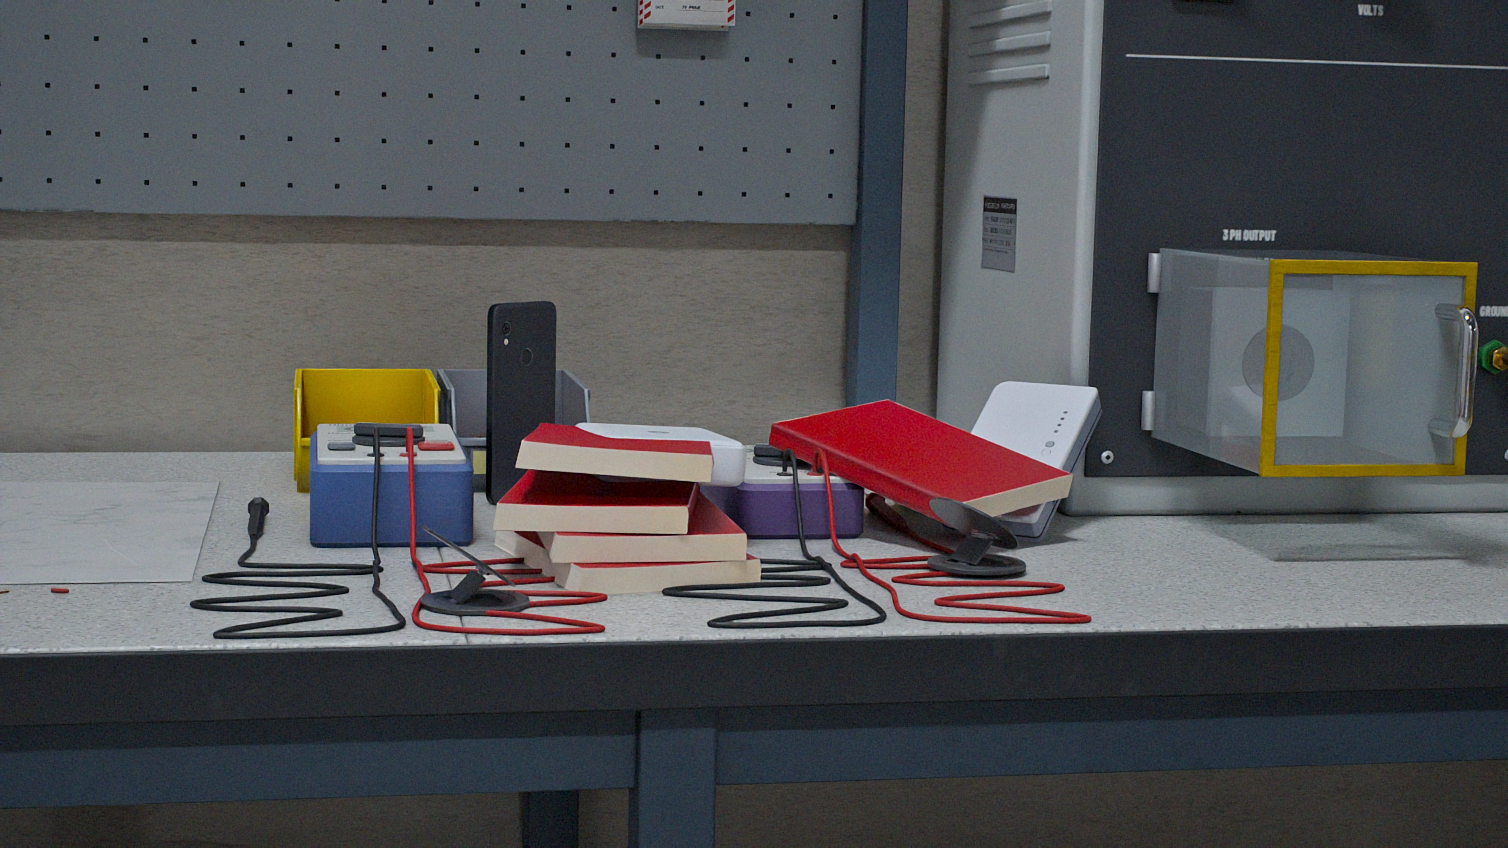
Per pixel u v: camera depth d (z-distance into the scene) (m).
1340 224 1.626
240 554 1.395
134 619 1.197
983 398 1.817
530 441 1.307
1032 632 1.225
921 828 2.059
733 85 1.878
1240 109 1.601
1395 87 1.622
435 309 1.914
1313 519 1.634
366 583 1.311
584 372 1.946
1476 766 2.163
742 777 1.253
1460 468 1.448
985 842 2.073
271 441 1.901
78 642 1.138
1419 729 1.331
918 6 1.963
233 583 1.296
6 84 1.766
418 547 1.434
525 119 1.848
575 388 1.761
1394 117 1.624
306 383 1.815
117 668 1.128
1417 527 1.608
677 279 1.952
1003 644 1.218
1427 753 1.335
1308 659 1.255
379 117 1.825
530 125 1.849
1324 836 2.140
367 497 1.422
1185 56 1.588
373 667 1.153
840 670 1.202
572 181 1.862
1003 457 1.518
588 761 1.235
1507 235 1.653
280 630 1.178
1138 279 1.602
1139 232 1.597
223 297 1.879
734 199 1.890
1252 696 1.308
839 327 1.985
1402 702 1.327
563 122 1.854
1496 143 1.642
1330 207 1.623
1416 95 1.625
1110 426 1.611
